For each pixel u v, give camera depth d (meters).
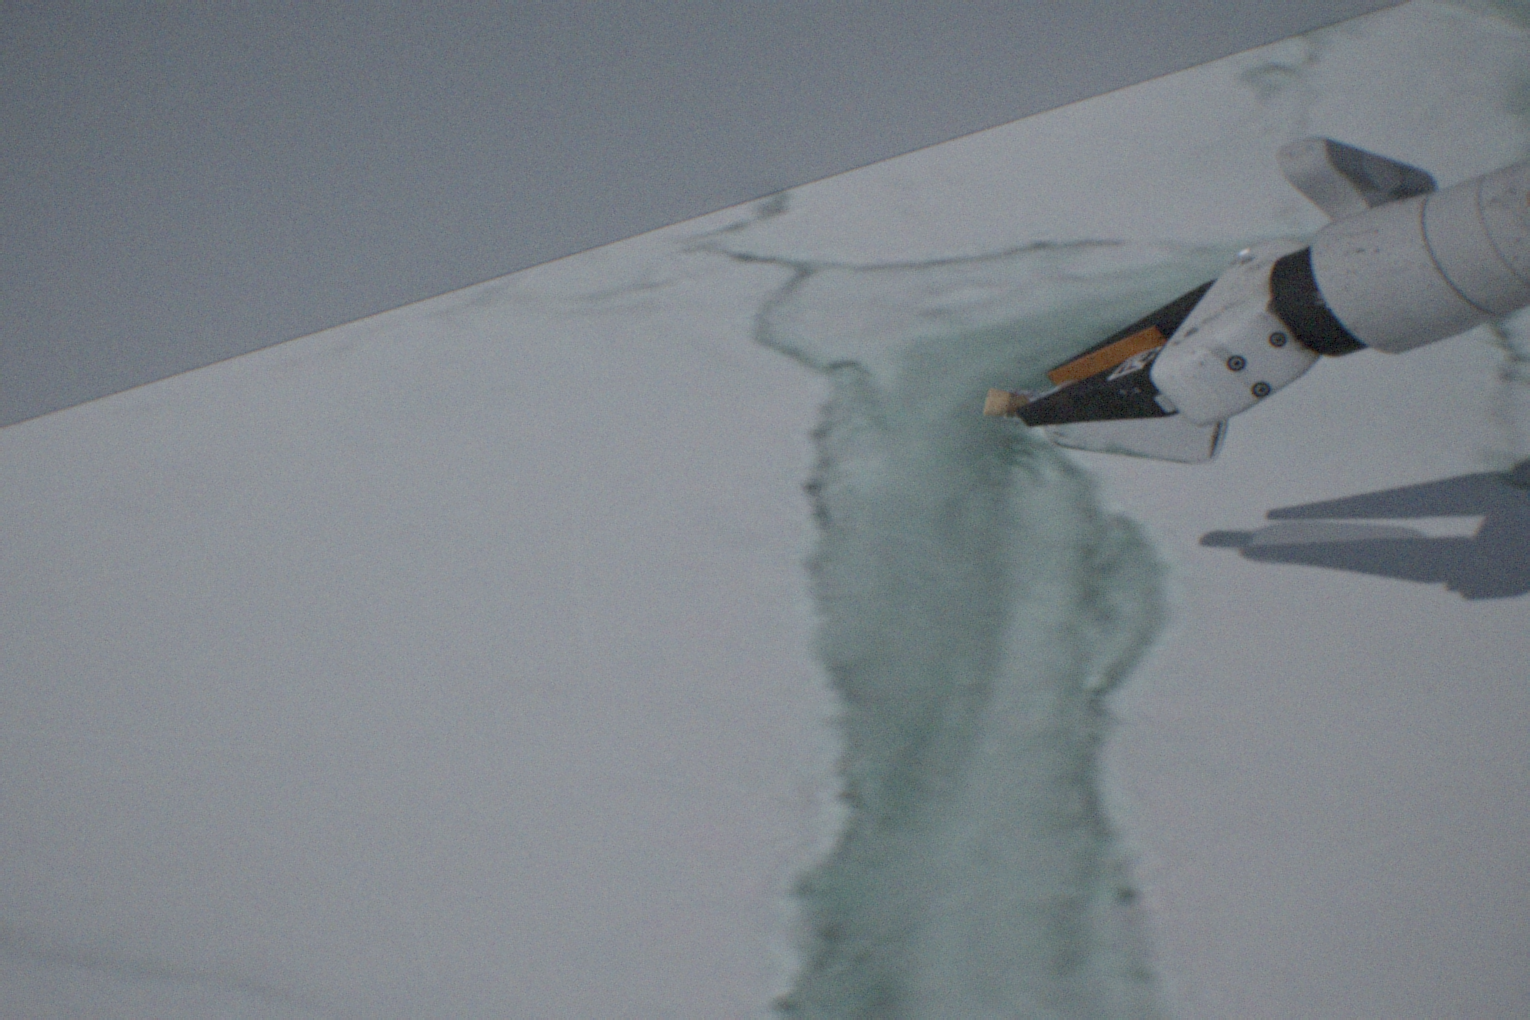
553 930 1.793
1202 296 1.875
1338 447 2.132
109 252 2.196
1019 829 1.843
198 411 2.226
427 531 2.101
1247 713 1.917
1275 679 1.941
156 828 1.877
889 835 1.844
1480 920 1.767
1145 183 2.417
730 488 2.125
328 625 2.025
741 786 1.884
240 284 2.255
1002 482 2.117
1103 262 2.330
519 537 2.091
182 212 2.208
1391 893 1.787
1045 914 1.786
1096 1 2.485
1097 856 1.822
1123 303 2.285
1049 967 1.752
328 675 1.985
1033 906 1.792
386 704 1.960
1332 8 2.597
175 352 2.256
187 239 2.219
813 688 1.954
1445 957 1.745
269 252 2.253
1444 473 2.103
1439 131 2.459
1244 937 1.764
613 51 2.306
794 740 1.915
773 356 2.250
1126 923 1.777
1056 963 1.755
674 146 2.368
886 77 2.427
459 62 2.253
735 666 1.974
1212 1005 1.724
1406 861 1.808
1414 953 1.749
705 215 2.408
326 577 2.066
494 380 2.241
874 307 2.295
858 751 1.905
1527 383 2.182
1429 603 1.994
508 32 2.260
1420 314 1.765
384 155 2.260
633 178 2.364
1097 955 1.758
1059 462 2.132
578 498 2.123
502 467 2.156
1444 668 1.942
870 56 2.411
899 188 2.427
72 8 2.103
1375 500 2.082
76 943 1.802
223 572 2.075
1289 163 1.790
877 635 1.993
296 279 2.273
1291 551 2.043
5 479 2.170
